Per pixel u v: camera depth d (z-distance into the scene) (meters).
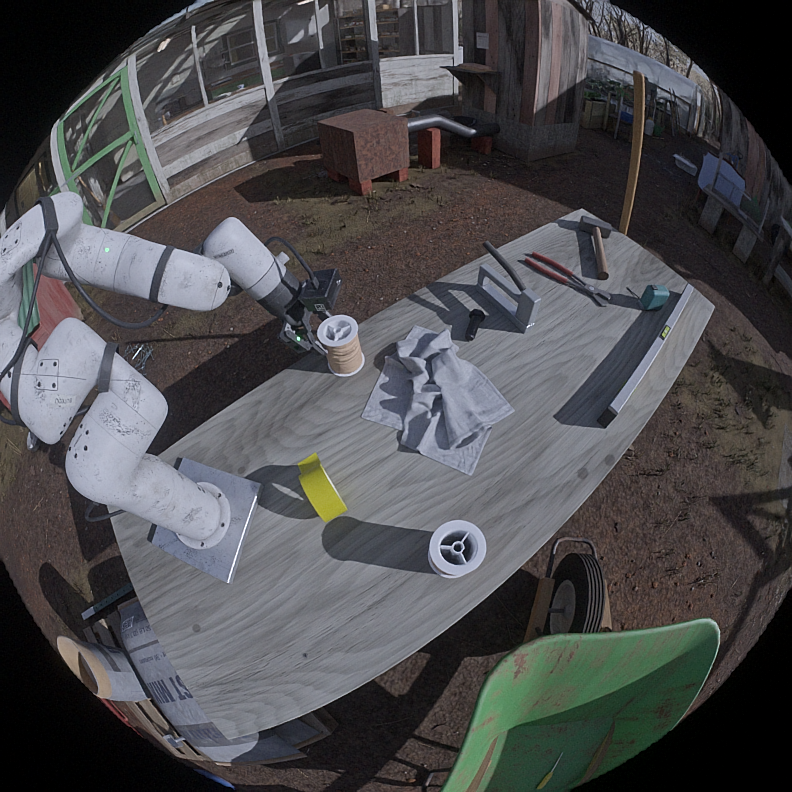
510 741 0.564
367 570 0.524
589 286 0.827
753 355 1.623
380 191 2.599
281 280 0.546
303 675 0.425
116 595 1.037
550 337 0.757
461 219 2.329
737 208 2.089
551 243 0.948
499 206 2.427
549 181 2.704
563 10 1.464
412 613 0.484
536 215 2.360
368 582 0.513
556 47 1.903
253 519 0.572
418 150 2.777
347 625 0.475
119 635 0.862
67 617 0.900
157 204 2.871
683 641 0.470
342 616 0.483
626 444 0.611
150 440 0.370
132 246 0.361
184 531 0.471
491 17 1.856
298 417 0.678
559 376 0.702
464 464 0.613
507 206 2.427
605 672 0.511
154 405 0.361
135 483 0.355
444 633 1.059
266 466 0.625
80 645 0.507
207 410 1.585
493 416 0.660
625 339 0.749
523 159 2.950
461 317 0.796
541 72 2.112
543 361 0.723
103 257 0.339
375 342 0.767
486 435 0.640
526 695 0.549
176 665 0.407
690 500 1.216
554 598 1.006
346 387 0.710
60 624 0.841
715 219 2.283
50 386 0.260
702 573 1.020
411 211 2.401
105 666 0.542
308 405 0.691
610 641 0.506
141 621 0.732
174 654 0.419
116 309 2.093
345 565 0.529
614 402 0.604
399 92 3.627
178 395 1.641
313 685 0.416
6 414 1.637
